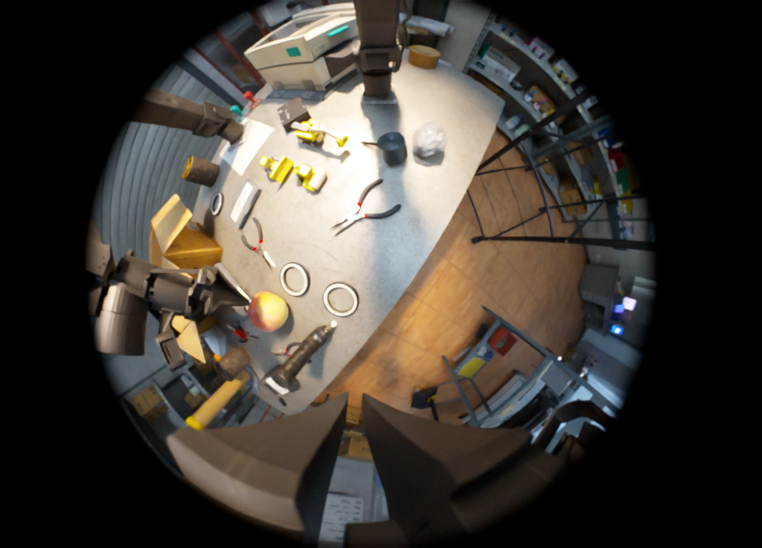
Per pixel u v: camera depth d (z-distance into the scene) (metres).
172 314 0.066
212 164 0.197
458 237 1.038
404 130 0.204
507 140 0.791
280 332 0.292
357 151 0.218
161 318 0.052
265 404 1.037
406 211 0.234
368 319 0.270
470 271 1.077
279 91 0.172
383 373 1.299
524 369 1.279
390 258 0.249
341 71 0.147
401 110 0.193
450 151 0.206
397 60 0.077
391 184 0.227
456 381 0.881
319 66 0.106
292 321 0.283
